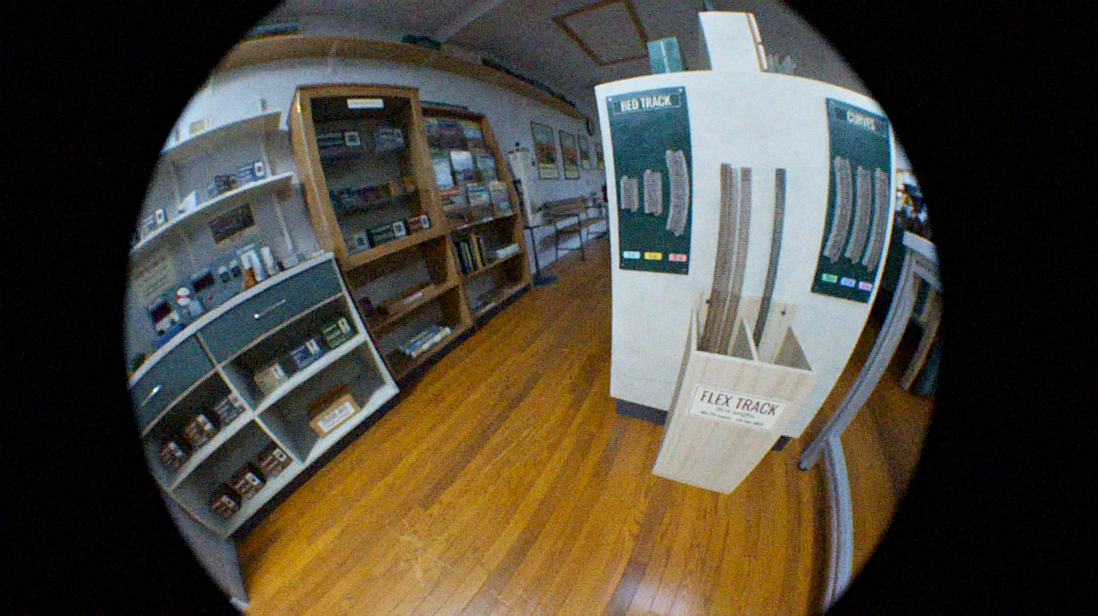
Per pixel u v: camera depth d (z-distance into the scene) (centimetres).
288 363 92.3
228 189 51.2
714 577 37.6
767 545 38.0
